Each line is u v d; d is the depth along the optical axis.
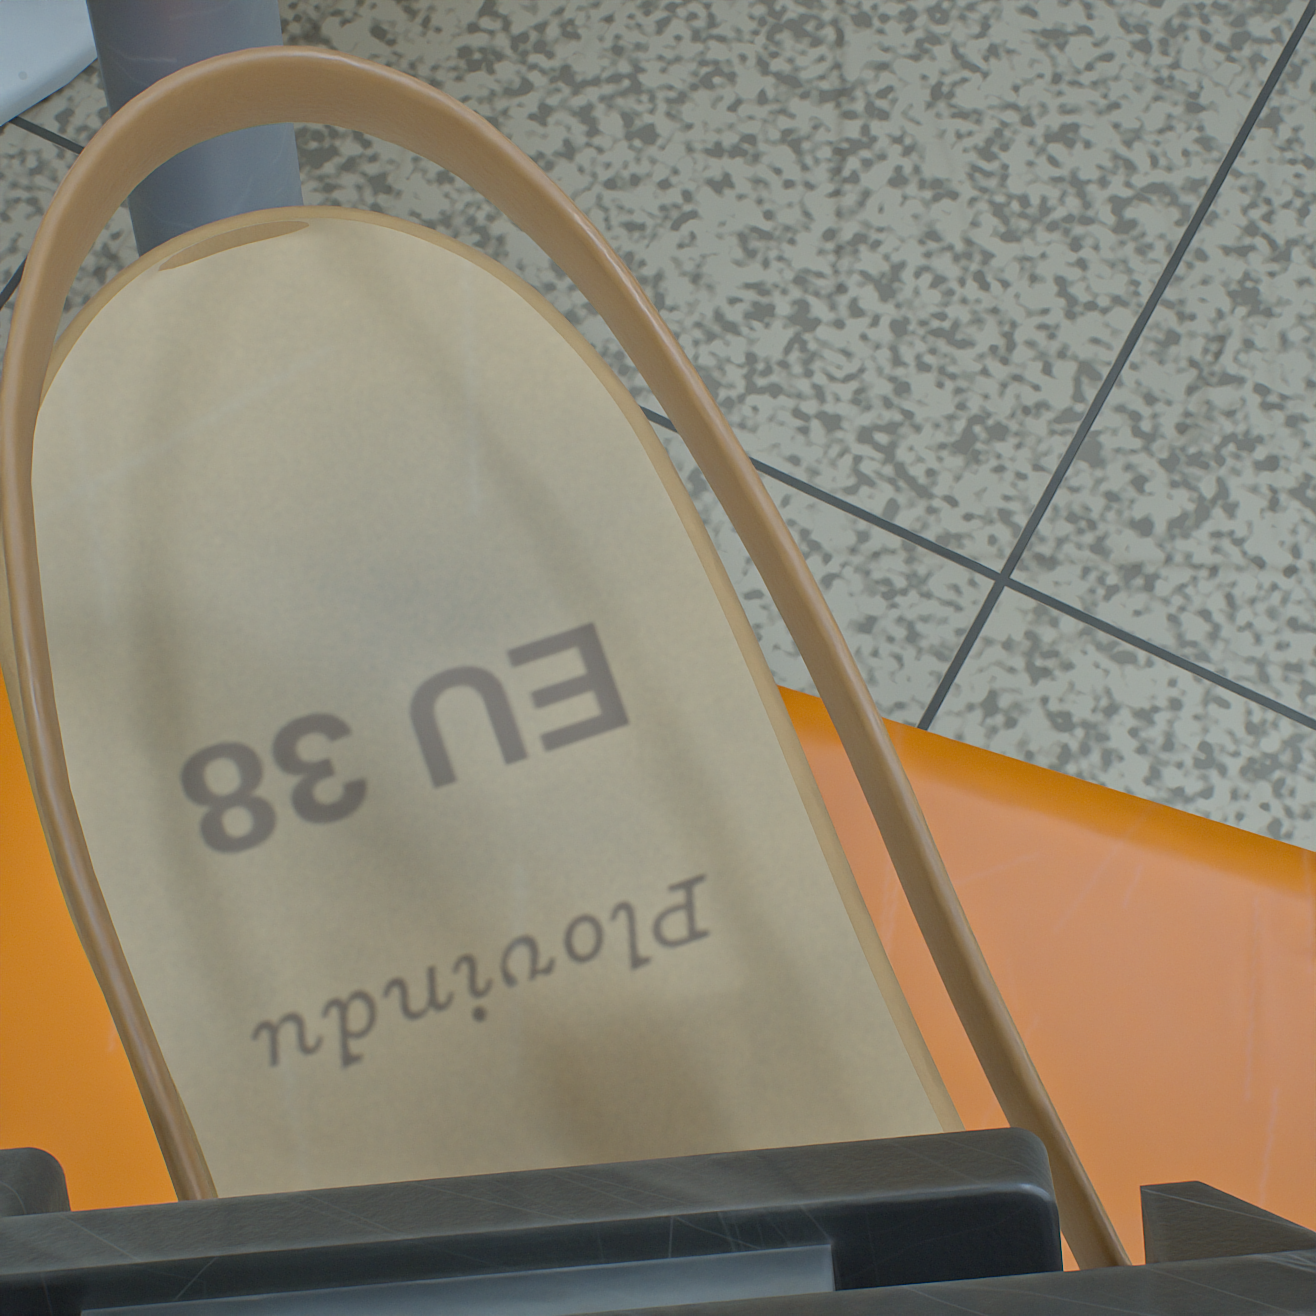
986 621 1.109
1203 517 1.126
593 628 0.301
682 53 1.199
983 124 1.190
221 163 0.615
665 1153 0.290
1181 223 1.174
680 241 1.167
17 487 0.256
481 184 0.270
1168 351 1.153
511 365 0.307
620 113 1.188
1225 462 1.135
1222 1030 0.564
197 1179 0.253
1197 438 1.139
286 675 0.298
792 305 1.157
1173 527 1.125
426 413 0.306
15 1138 0.553
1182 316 1.159
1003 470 1.132
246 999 0.290
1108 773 1.087
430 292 0.308
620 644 0.300
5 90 1.170
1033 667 1.102
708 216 1.171
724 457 0.263
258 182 0.626
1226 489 1.131
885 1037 0.293
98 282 1.155
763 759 0.298
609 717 0.299
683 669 0.300
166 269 0.307
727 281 1.161
